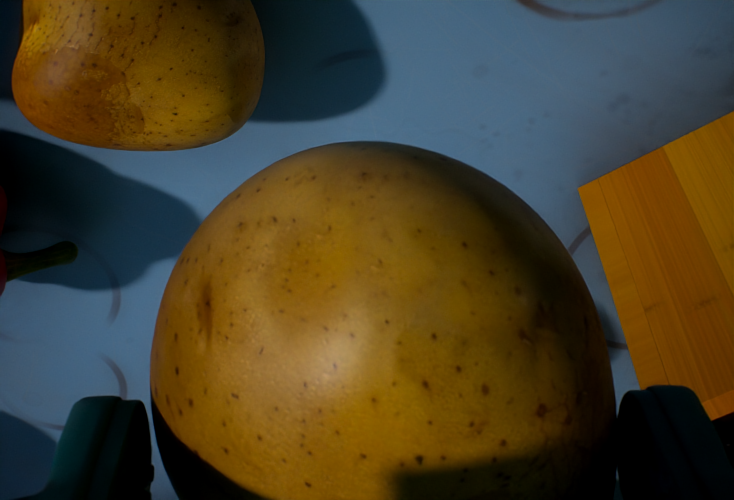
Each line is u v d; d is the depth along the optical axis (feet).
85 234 1.444
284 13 1.253
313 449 0.453
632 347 1.142
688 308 1.140
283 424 0.455
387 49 1.285
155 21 1.071
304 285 0.448
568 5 1.256
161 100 1.103
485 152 1.380
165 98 1.102
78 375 1.605
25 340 1.559
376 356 0.432
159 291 1.509
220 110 1.132
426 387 0.435
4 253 1.334
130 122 1.121
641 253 1.253
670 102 1.341
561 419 0.470
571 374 0.470
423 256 0.436
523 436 0.460
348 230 0.448
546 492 0.478
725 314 1.101
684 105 1.344
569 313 0.470
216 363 0.472
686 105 1.344
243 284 0.466
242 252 0.474
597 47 1.291
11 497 1.773
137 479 0.526
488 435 0.452
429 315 0.430
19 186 1.393
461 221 0.447
